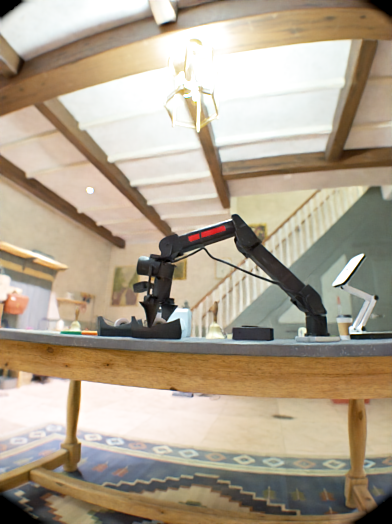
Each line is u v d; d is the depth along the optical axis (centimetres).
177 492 120.0
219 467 148.4
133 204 393.3
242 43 154.4
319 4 128.8
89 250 533.7
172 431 210.6
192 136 278.7
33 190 355.7
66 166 325.2
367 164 280.3
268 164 303.4
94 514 95.6
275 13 134.7
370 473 127.2
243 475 138.4
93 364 80.7
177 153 306.4
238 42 153.9
